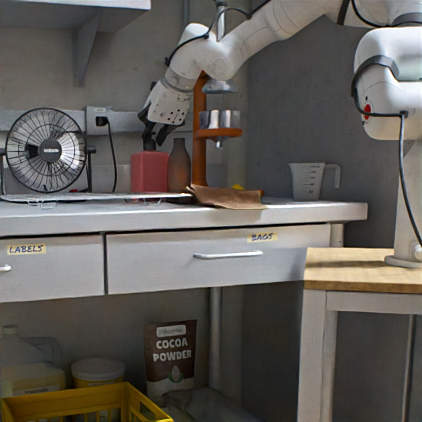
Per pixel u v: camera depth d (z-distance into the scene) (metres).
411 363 1.454
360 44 1.101
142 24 1.893
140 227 1.267
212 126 1.627
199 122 1.669
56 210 1.313
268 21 1.325
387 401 1.522
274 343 1.983
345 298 0.978
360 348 1.600
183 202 1.460
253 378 2.125
